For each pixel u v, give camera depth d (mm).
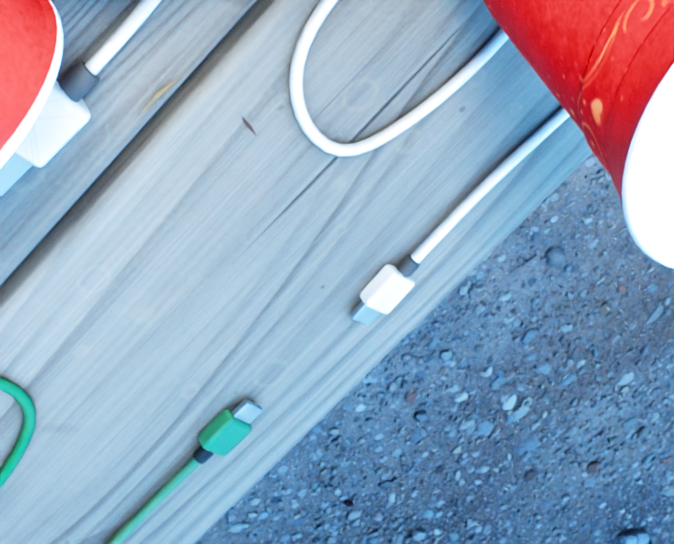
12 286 370
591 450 2206
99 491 438
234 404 438
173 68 341
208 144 362
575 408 2103
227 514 1889
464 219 427
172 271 387
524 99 402
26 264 370
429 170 405
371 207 405
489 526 2230
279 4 343
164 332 402
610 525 2415
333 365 447
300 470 1898
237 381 431
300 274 411
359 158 389
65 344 388
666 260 284
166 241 378
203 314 404
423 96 384
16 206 348
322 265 412
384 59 369
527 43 302
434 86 383
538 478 2196
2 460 408
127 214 366
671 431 2276
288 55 353
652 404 2192
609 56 268
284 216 392
